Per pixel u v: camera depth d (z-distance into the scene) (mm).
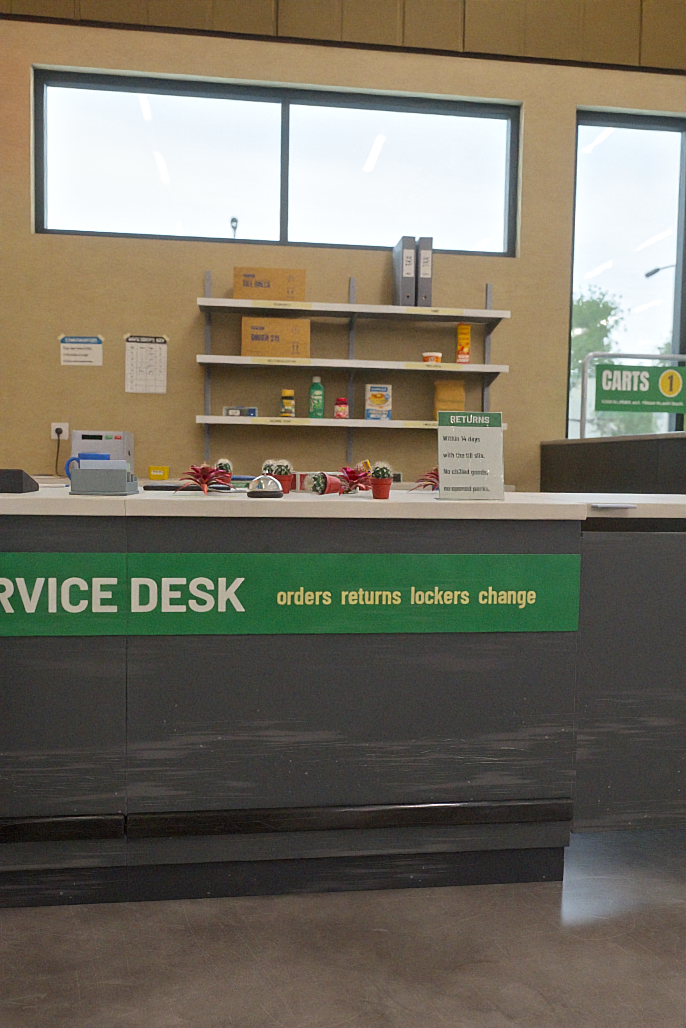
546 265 4479
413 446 4449
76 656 1746
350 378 4363
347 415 4191
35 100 4164
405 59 4315
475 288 4438
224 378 4300
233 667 1789
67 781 1760
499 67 4379
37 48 4085
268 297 4041
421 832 1867
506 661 1867
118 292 4206
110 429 4244
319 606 1801
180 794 1792
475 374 4438
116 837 1760
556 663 1882
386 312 4090
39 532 1720
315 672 1813
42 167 4188
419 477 4464
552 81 4420
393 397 4419
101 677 1755
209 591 1769
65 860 1770
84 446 3873
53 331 4178
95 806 1771
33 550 1721
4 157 4097
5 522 1711
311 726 1819
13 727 1739
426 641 1840
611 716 1933
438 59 4336
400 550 1820
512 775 1886
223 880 1847
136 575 1747
